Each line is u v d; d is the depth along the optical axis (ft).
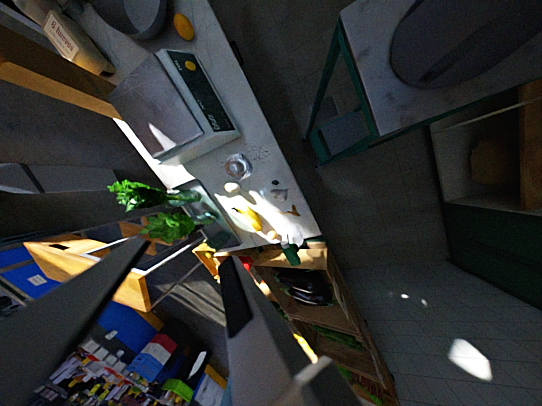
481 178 2.825
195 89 1.087
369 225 4.343
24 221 8.910
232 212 1.762
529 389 1.943
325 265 1.259
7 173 3.545
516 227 2.377
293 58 3.193
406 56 0.857
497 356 2.291
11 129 5.952
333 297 1.840
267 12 2.991
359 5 0.872
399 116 1.036
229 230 1.877
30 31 4.185
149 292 9.142
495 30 0.636
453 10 0.645
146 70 1.023
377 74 0.974
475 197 3.132
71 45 1.164
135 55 1.294
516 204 2.474
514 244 2.507
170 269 7.587
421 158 3.420
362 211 4.219
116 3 1.134
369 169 3.745
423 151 3.359
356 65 0.985
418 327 2.955
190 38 1.125
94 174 5.094
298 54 3.149
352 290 4.285
